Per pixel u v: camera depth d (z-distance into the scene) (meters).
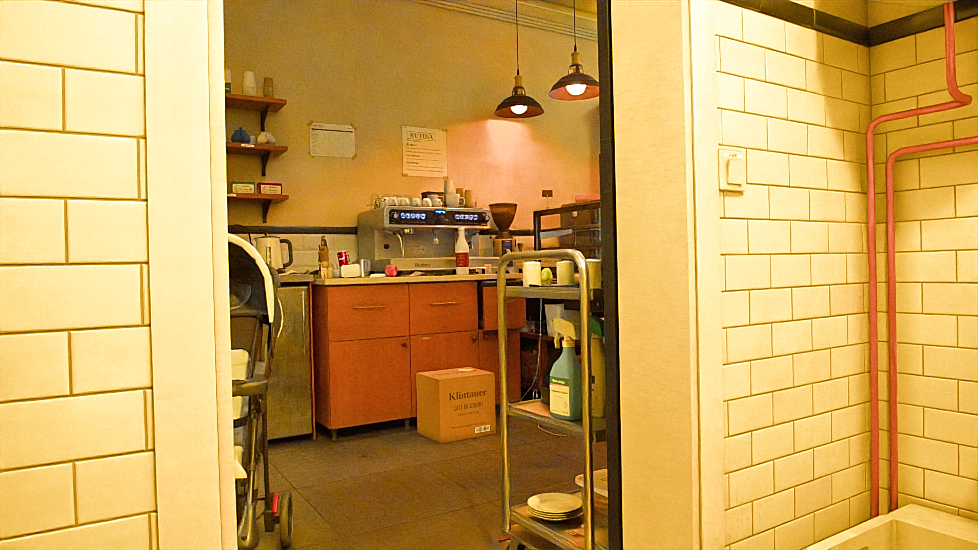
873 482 1.558
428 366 3.702
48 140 0.709
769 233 1.385
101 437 0.734
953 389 1.465
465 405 3.455
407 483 2.753
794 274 1.432
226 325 0.807
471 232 4.283
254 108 3.855
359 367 3.485
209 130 0.798
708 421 1.267
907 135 1.537
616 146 1.412
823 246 1.494
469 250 4.274
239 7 3.856
